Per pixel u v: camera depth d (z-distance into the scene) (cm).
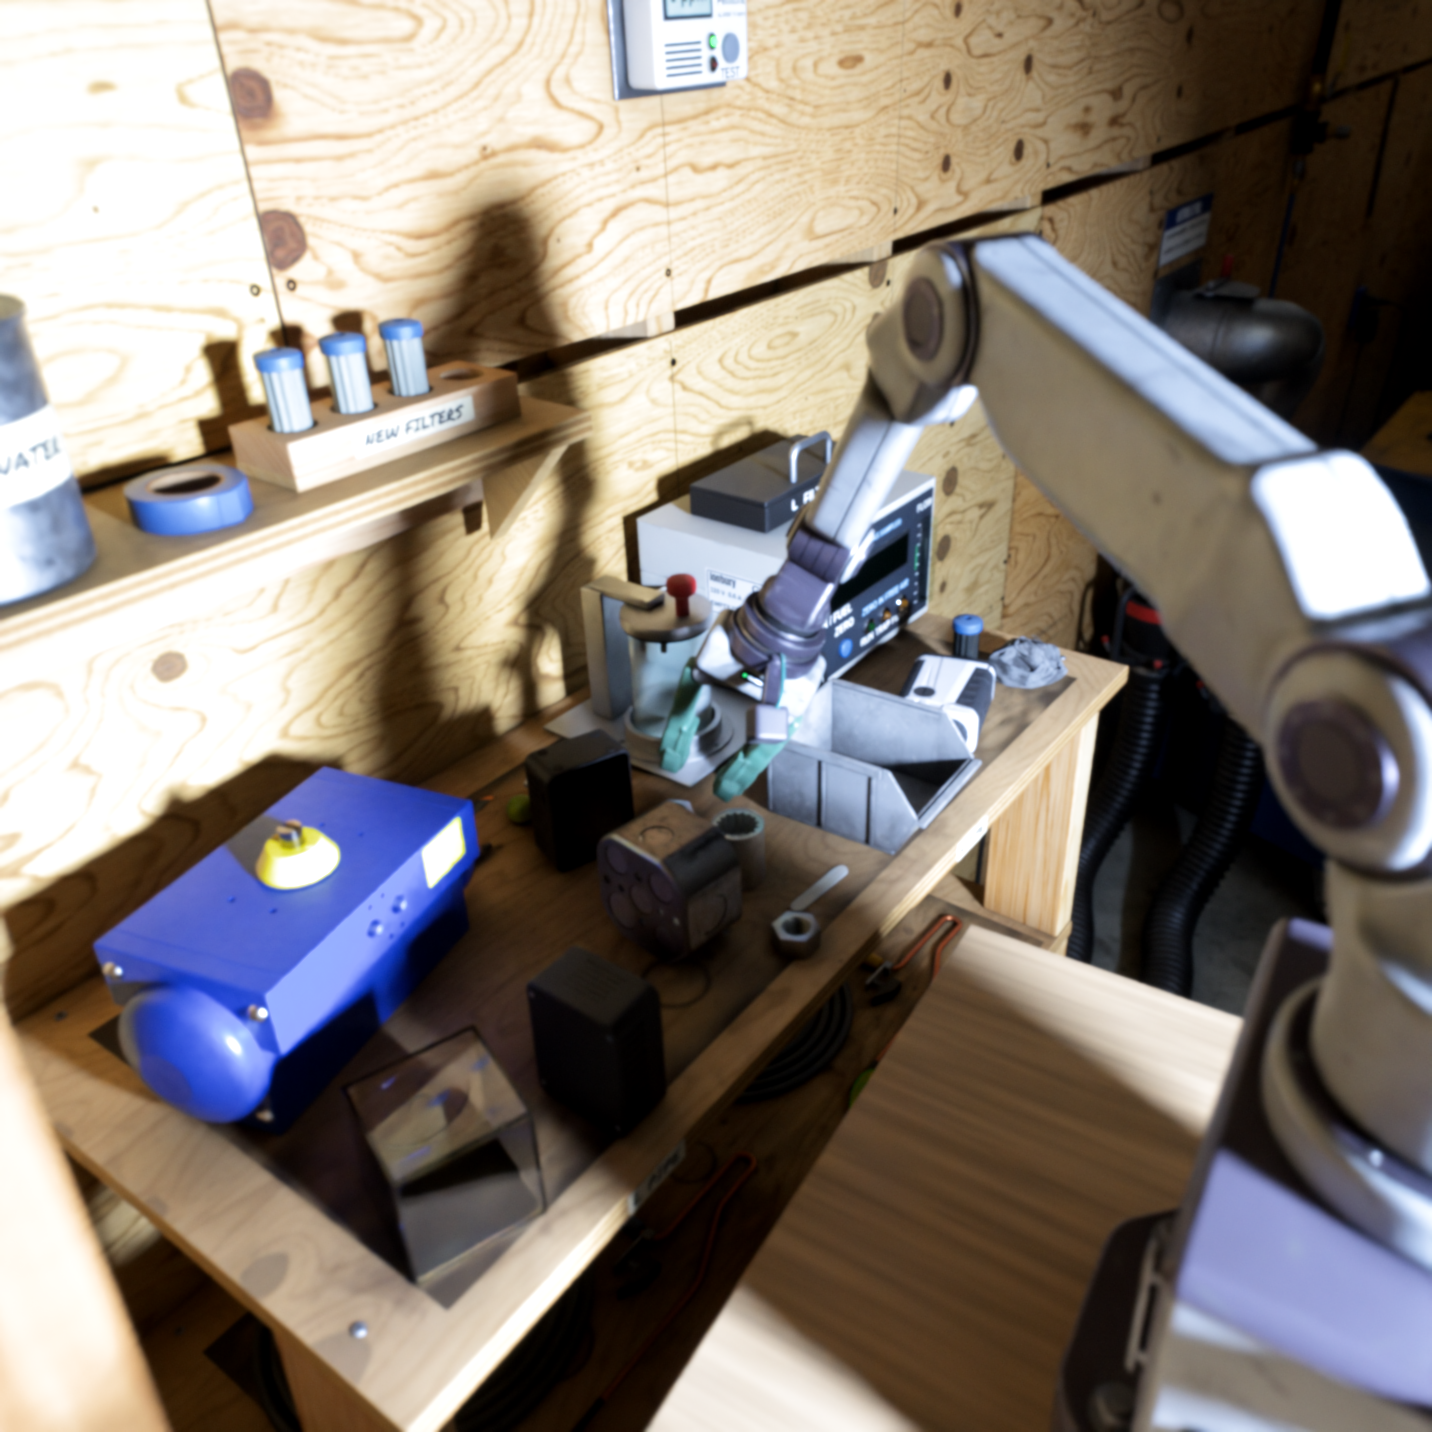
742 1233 105.4
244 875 76.4
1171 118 200.4
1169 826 257.8
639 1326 98.6
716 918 84.0
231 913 73.3
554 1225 68.1
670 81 101.7
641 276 110.8
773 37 116.4
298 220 82.9
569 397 107.8
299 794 83.9
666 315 116.8
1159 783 271.5
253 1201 70.2
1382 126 309.7
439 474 80.0
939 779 102.9
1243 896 238.1
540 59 95.3
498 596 107.5
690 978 84.4
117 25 71.4
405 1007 82.8
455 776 106.8
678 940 82.8
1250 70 223.1
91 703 80.8
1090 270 192.1
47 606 62.7
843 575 81.5
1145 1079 74.7
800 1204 67.6
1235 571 44.3
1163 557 48.1
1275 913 233.8
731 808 101.6
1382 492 43.6
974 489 181.1
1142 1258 59.5
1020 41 154.1
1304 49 243.7
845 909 90.2
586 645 110.9
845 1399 58.6
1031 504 200.3
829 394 141.7
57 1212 33.0
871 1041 123.6
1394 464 307.1
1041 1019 79.0
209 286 79.3
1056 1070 75.3
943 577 181.1
